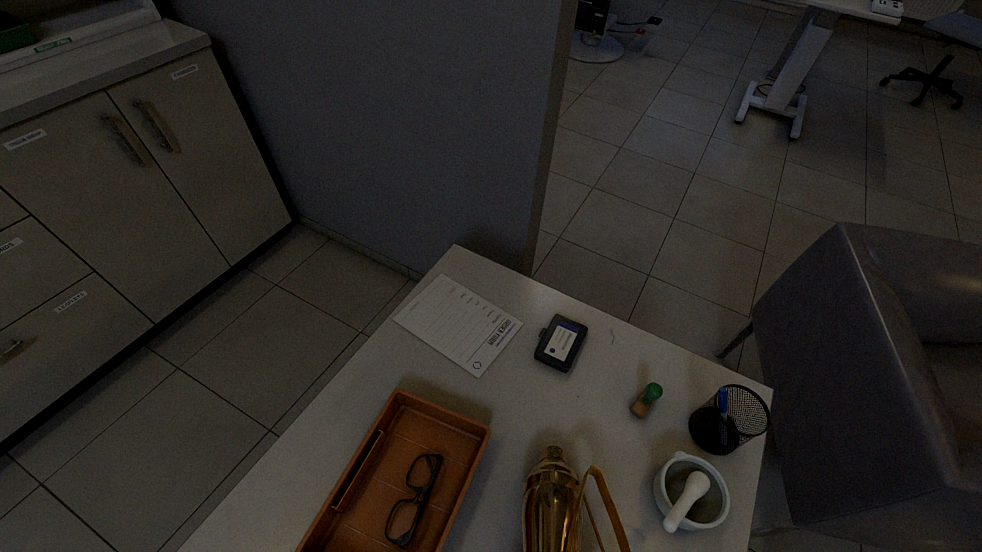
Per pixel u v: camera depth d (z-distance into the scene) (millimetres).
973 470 726
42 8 1187
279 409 1441
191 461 1324
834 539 1298
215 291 1721
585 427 696
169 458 1326
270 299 1713
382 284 1794
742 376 772
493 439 675
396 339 776
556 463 593
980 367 1129
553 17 805
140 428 1376
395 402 673
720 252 2034
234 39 1305
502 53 906
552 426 694
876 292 954
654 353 791
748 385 762
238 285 1746
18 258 1090
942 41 3900
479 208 1292
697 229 2124
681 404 731
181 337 1585
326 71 1205
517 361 763
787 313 1219
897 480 786
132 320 1417
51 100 1009
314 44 1155
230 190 1530
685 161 2480
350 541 576
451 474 637
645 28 3666
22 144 1007
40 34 1112
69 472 1285
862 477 858
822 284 1098
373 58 1088
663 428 703
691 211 2207
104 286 1297
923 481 743
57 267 1171
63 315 1233
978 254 1059
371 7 986
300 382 1505
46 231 1117
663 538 604
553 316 829
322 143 1458
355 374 729
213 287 1709
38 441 1333
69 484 1265
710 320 1781
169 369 1506
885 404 843
